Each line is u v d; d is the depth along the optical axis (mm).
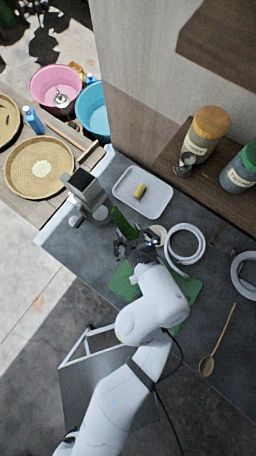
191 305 778
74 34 2353
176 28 401
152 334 342
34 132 1135
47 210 1011
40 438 1372
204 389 1434
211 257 838
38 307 1577
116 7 443
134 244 491
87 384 873
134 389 356
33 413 1405
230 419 1393
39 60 2253
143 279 385
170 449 1354
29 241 1716
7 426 1391
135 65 525
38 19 2406
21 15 2300
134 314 347
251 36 221
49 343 1511
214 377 727
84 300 1590
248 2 233
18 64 2236
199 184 491
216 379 725
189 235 863
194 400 1417
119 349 907
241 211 473
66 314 1563
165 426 1382
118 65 560
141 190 879
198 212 890
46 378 1454
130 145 886
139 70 530
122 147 948
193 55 234
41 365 1475
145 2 401
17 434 1380
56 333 1529
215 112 404
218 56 220
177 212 891
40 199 1027
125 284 800
